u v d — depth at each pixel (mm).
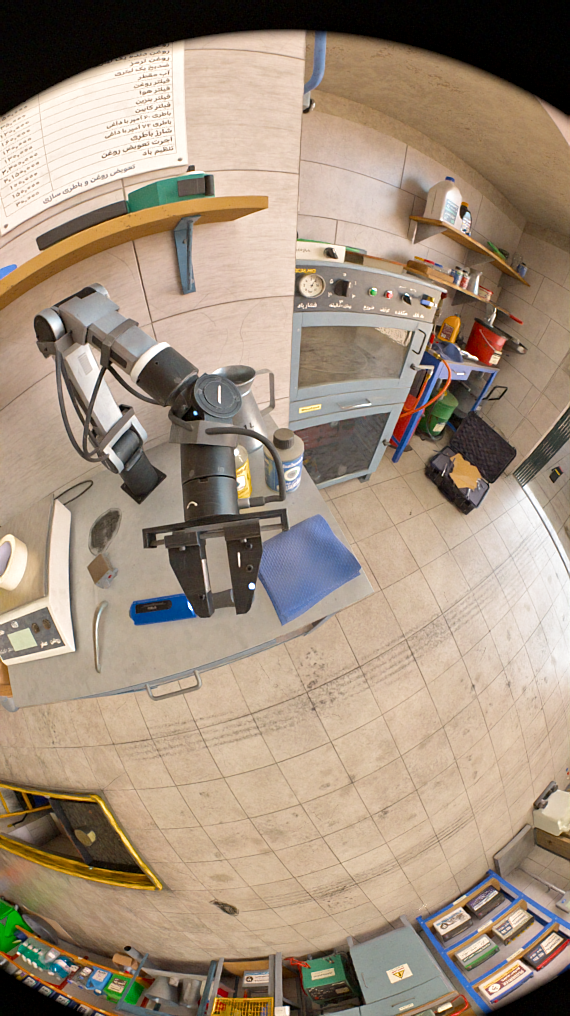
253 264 276
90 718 930
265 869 582
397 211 388
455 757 878
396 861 560
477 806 673
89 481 529
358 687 1102
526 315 739
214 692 1079
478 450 1457
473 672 1095
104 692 367
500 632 1184
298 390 786
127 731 936
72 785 683
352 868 569
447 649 1165
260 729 1009
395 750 943
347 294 469
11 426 288
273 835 718
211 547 467
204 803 795
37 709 870
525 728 872
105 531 475
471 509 1442
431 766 875
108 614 405
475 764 832
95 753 836
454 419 2003
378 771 895
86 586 424
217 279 285
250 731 1003
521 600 1265
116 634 391
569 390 785
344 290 463
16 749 671
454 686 1072
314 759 942
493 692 1027
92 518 489
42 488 467
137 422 400
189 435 227
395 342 845
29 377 244
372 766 911
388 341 877
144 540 241
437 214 307
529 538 1474
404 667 1137
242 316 379
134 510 498
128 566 446
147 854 541
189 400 227
